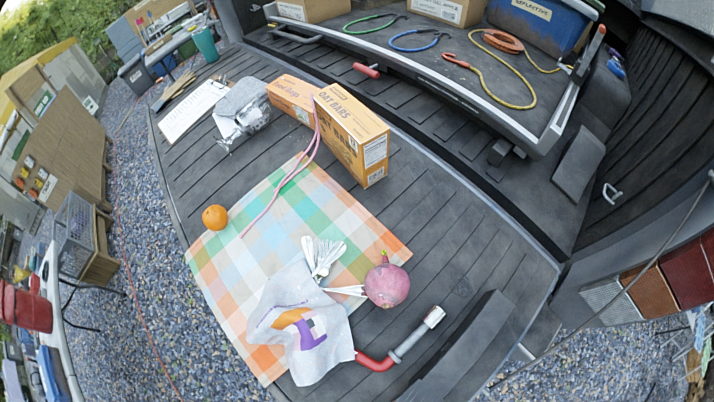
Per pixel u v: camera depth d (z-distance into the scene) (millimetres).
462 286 398
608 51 532
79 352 875
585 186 443
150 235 1394
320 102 414
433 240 443
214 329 1115
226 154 561
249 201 493
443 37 622
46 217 1653
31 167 498
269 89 566
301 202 485
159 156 604
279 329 328
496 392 905
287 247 444
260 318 327
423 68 513
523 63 569
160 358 1006
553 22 494
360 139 368
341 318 360
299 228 461
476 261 416
